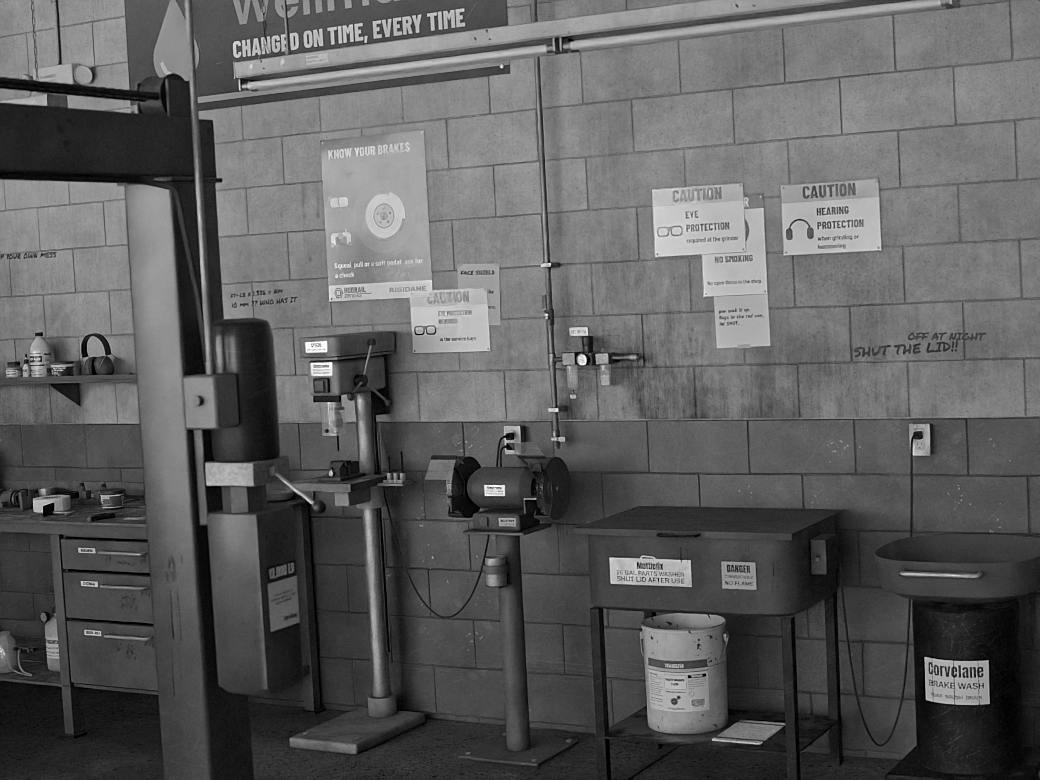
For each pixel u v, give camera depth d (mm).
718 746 5722
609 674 6537
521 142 6532
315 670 7141
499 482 6271
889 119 5843
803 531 5615
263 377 4175
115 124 4013
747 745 5715
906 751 5995
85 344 7529
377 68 5512
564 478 6297
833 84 5927
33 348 7638
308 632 7108
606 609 6521
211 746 4272
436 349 6787
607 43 5129
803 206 6013
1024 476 5725
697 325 6246
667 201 6260
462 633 6840
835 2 4772
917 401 5877
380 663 6849
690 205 6218
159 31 7327
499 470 6309
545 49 5226
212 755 4275
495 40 5290
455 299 6727
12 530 6959
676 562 5715
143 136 4100
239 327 4146
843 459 6022
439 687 6913
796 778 5595
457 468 6344
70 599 6862
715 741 5785
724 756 6188
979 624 5322
